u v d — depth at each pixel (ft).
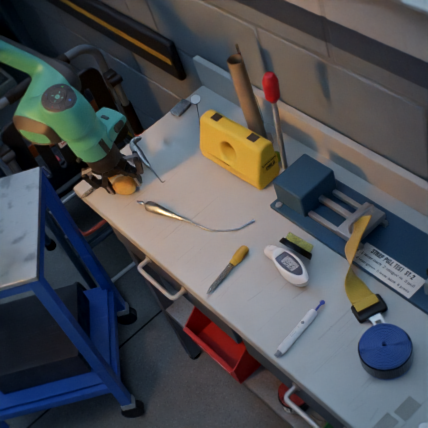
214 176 6.023
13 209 6.795
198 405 7.979
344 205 5.454
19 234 6.581
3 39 5.331
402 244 5.123
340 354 4.791
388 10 4.258
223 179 5.977
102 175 5.884
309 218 5.465
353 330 4.871
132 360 8.534
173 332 8.621
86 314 8.036
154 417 8.027
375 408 4.516
